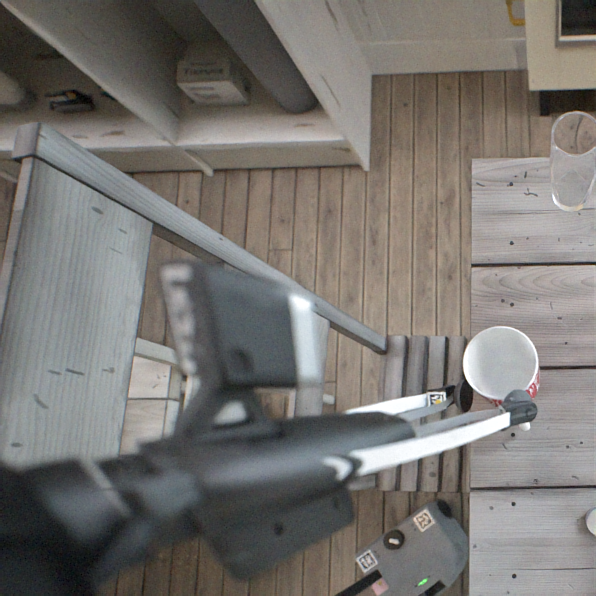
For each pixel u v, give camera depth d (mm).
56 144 255
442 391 264
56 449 257
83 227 270
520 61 1230
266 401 1134
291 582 1074
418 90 1252
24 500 69
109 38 936
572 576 340
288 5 849
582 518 346
